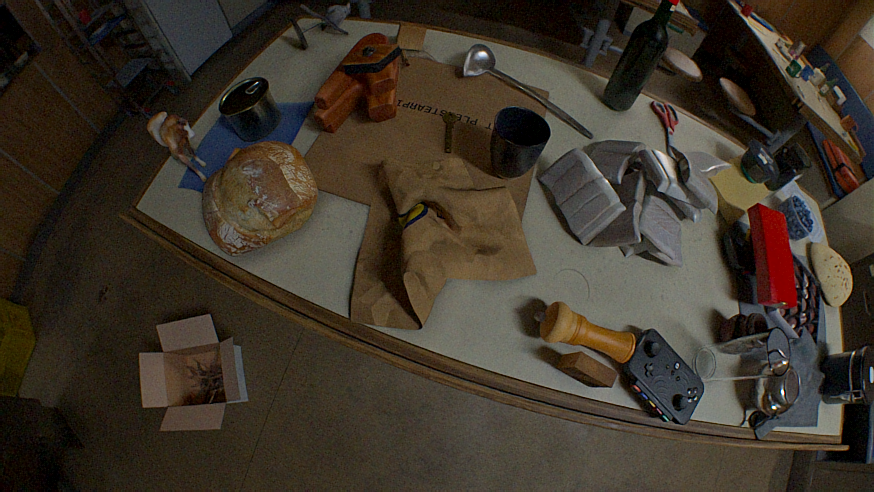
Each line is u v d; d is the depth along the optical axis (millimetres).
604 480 868
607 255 443
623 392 359
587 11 2233
